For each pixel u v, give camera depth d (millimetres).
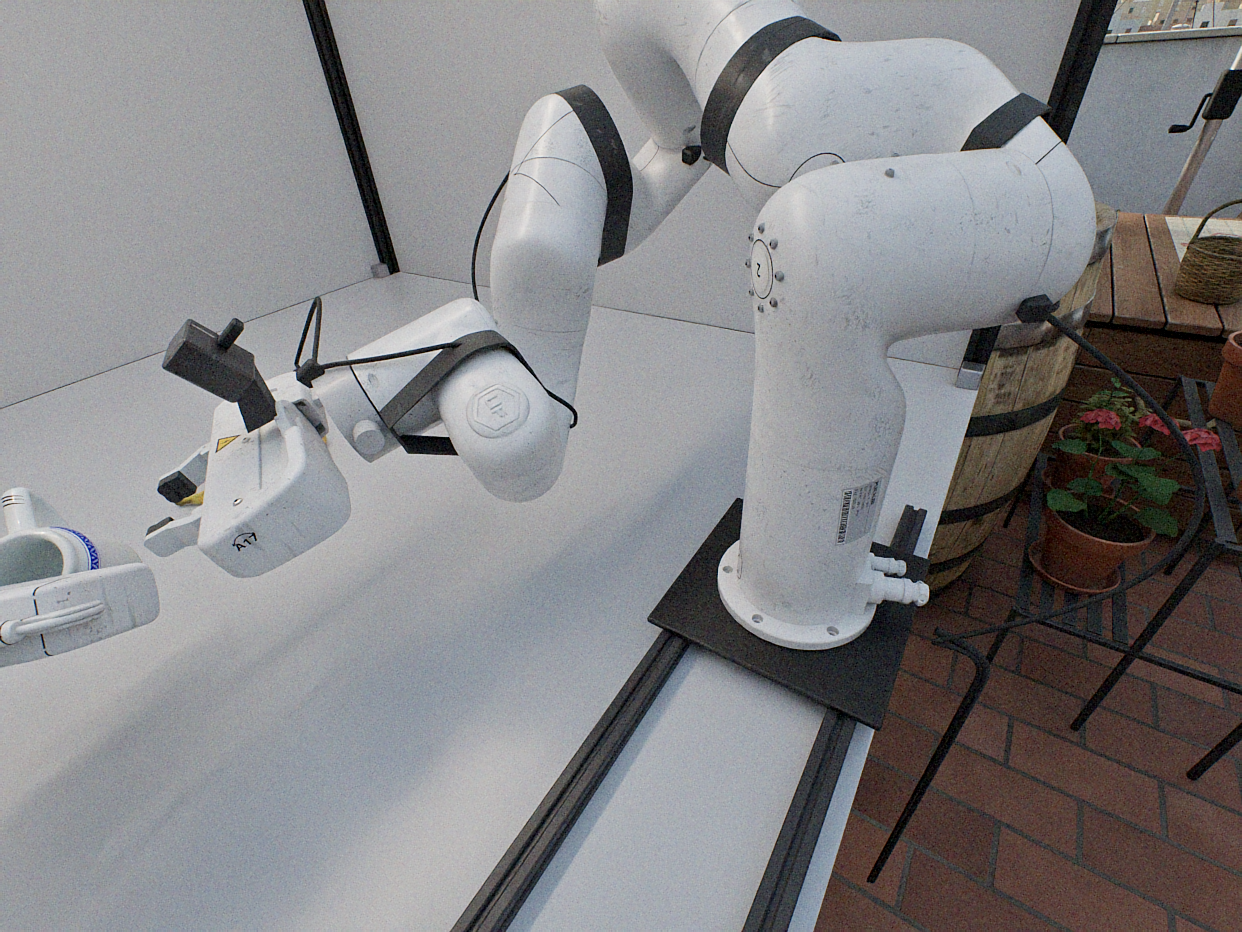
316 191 1216
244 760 408
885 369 311
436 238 1274
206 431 806
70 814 384
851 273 271
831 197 270
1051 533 1098
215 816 377
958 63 325
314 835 364
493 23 934
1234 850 966
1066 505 1038
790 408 333
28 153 856
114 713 445
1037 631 1340
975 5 617
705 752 392
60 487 712
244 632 504
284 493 329
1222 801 1027
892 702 1219
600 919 319
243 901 337
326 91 1176
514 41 930
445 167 1151
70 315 947
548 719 419
